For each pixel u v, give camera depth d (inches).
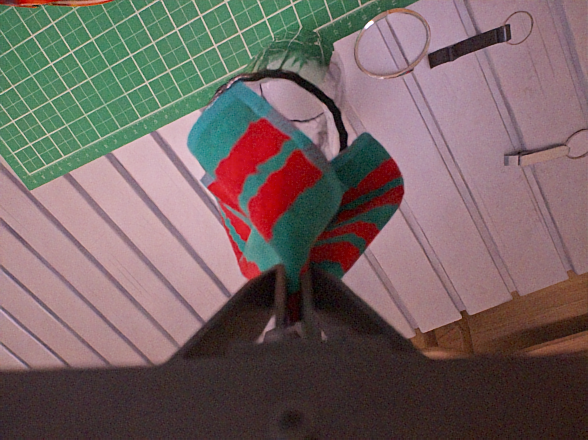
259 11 12.46
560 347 48.67
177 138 14.86
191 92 13.88
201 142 4.45
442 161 14.23
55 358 21.60
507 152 13.84
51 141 15.35
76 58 13.75
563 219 14.80
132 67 13.69
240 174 4.22
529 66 12.51
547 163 13.88
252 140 4.28
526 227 15.10
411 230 15.70
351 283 17.19
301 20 12.46
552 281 16.10
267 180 4.11
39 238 17.80
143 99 14.18
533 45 12.23
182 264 17.66
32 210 17.11
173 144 14.99
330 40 12.64
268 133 4.30
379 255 16.37
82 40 13.45
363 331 3.88
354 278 17.05
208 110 4.51
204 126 4.45
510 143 13.69
